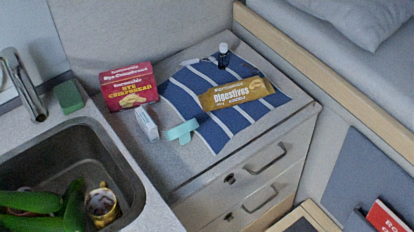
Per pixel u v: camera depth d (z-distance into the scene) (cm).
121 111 115.2
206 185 100.5
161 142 107.8
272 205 146.4
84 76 113.4
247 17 128.9
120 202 100.0
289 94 118.2
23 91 82.9
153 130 104.4
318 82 114.7
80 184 100.8
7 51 83.2
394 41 109.8
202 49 131.7
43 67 102.1
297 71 120.7
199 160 103.9
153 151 106.0
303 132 120.0
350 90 105.3
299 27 115.9
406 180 99.7
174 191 95.6
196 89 120.0
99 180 104.3
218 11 130.8
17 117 101.4
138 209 84.0
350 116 109.8
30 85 84.6
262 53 132.0
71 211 83.3
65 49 103.6
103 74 107.9
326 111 118.0
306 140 125.7
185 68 125.8
